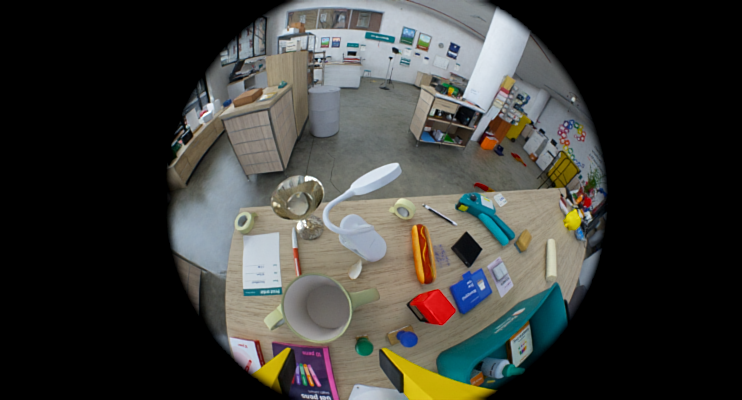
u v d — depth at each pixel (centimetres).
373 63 541.2
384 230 38.0
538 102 627.2
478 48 483.8
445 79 624.7
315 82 272.1
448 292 30.5
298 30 130.0
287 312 14.7
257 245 27.8
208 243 85.3
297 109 174.4
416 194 180.5
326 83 380.1
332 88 178.3
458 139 267.5
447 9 262.6
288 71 121.3
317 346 18.6
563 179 307.4
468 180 222.5
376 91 444.8
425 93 201.2
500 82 212.0
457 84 622.2
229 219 109.0
